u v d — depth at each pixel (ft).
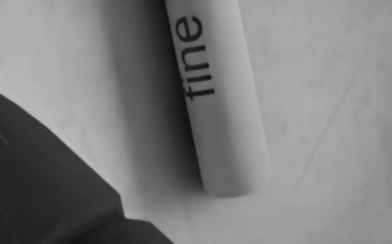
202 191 0.614
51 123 0.562
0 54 0.548
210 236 0.615
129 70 0.591
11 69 0.551
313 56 0.668
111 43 0.586
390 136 0.702
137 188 0.589
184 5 0.572
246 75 0.579
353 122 0.684
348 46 0.686
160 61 0.603
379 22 0.704
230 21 0.574
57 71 0.566
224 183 0.577
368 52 0.696
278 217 0.644
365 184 0.687
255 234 0.633
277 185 0.645
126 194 0.585
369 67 0.695
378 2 0.704
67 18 0.572
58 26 0.568
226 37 0.572
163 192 0.599
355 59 0.689
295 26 0.662
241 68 0.576
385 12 0.707
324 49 0.674
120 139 0.585
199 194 0.612
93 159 0.575
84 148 0.572
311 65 0.667
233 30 0.575
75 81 0.572
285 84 0.654
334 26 0.680
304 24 0.666
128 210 0.585
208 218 0.615
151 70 0.600
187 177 0.608
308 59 0.666
